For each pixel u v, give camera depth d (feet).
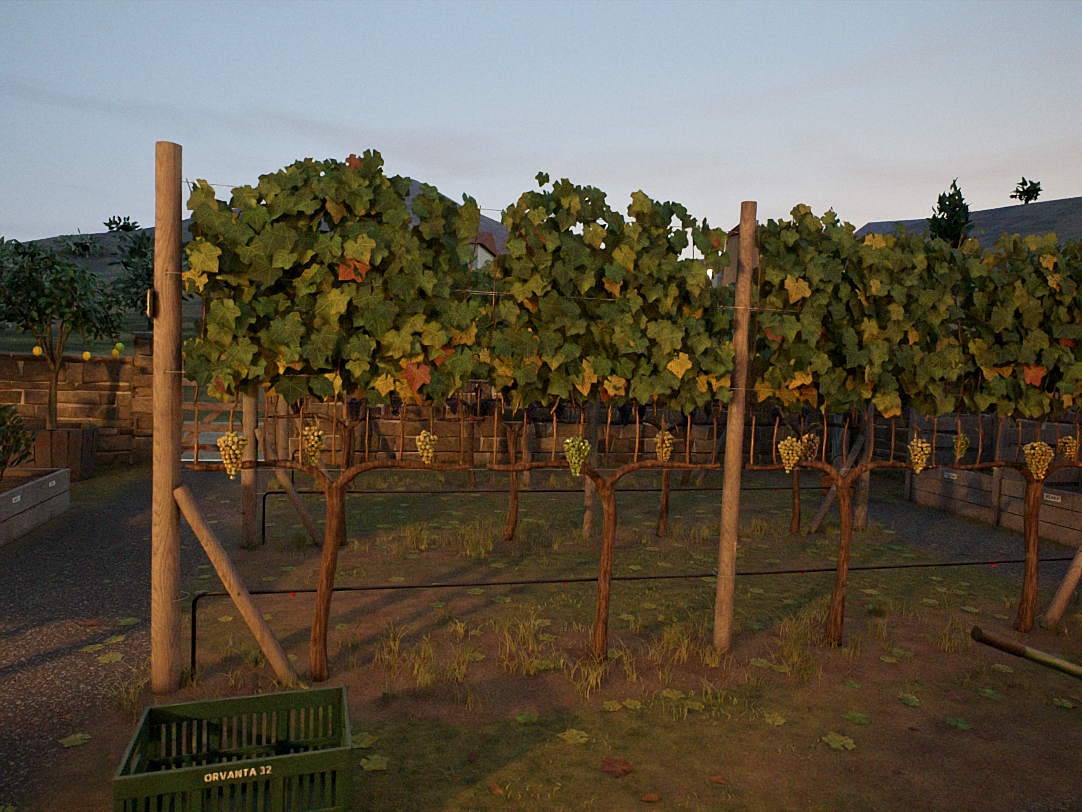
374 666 8.938
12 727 7.223
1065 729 8.044
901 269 9.896
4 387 21.593
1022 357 10.325
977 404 10.362
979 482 19.231
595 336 8.764
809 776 6.922
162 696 7.973
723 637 9.738
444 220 8.271
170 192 7.683
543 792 6.500
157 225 7.696
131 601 10.820
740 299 9.498
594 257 9.119
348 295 8.008
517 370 8.532
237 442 7.783
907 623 11.186
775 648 10.011
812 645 10.171
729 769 6.986
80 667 8.593
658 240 9.138
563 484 22.151
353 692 8.242
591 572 13.205
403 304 8.343
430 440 8.352
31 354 21.689
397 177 8.412
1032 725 8.105
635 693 8.496
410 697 8.178
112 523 15.331
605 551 9.343
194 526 7.969
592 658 9.367
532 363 8.541
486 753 7.096
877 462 10.254
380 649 9.451
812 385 9.793
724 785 6.718
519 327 8.749
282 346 7.850
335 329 8.060
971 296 10.883
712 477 24.643
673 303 9.044
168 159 7.650
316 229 8.072
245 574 12.299
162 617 7.924
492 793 6.455
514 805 6.296
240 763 5.235
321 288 7.966
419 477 21.931
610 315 8.720
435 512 17.604
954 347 9.985
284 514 16.768
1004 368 10.573
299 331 7.805
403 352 8.329
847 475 10.144
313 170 8.191
